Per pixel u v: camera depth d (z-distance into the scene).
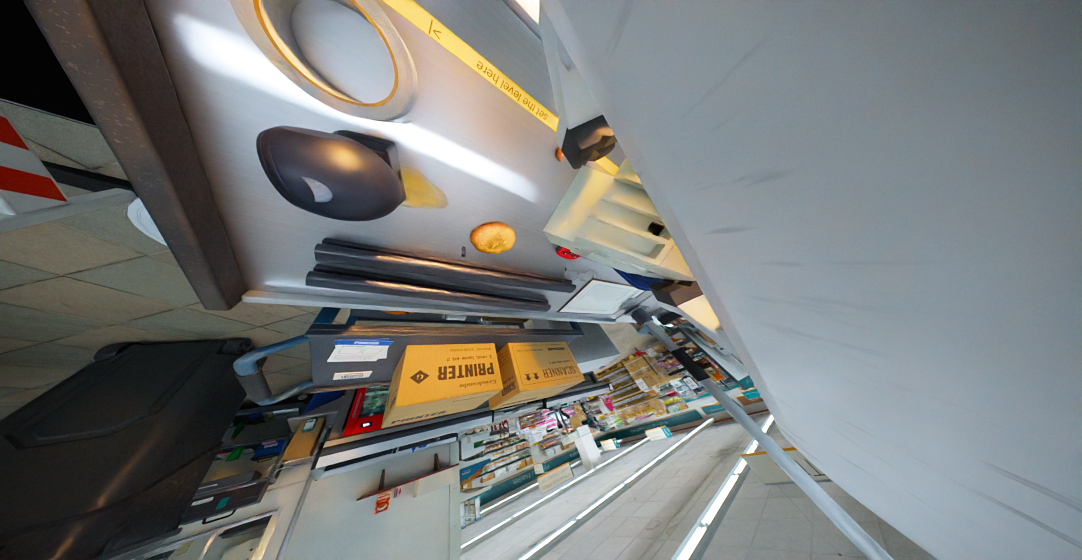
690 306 0.079
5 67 0.316
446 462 2.619
